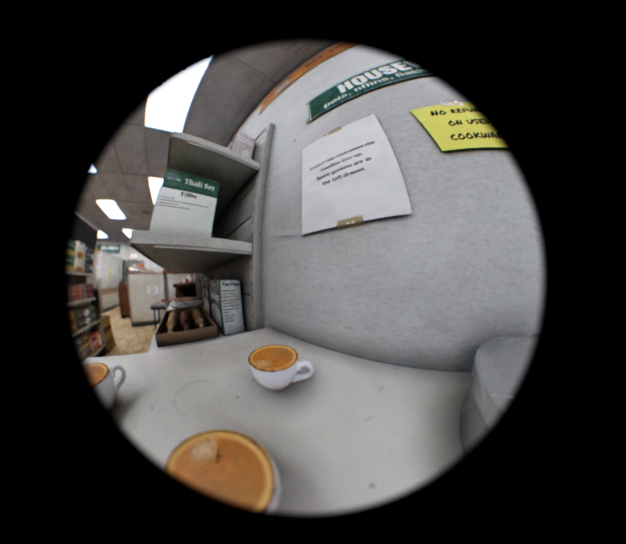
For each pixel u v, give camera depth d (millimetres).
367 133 167
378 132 153
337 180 225
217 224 772
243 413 92
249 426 77
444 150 89
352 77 132
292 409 106
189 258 381
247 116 855
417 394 93
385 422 73
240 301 426
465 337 99
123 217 1616
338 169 221
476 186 74
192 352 191
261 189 398
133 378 68
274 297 363
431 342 133
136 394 50
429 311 140
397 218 167
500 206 53
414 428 54
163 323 333
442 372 109
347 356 214
